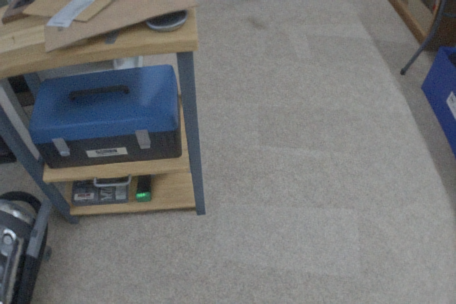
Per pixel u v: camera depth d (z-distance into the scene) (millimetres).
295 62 1693
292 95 1569
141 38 617
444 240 1169
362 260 1148
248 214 1252
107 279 1110
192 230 1217
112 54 616
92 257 1152
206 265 1147
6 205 972
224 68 1662
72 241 1181
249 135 1444
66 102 871
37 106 866
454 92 1337
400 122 1493
